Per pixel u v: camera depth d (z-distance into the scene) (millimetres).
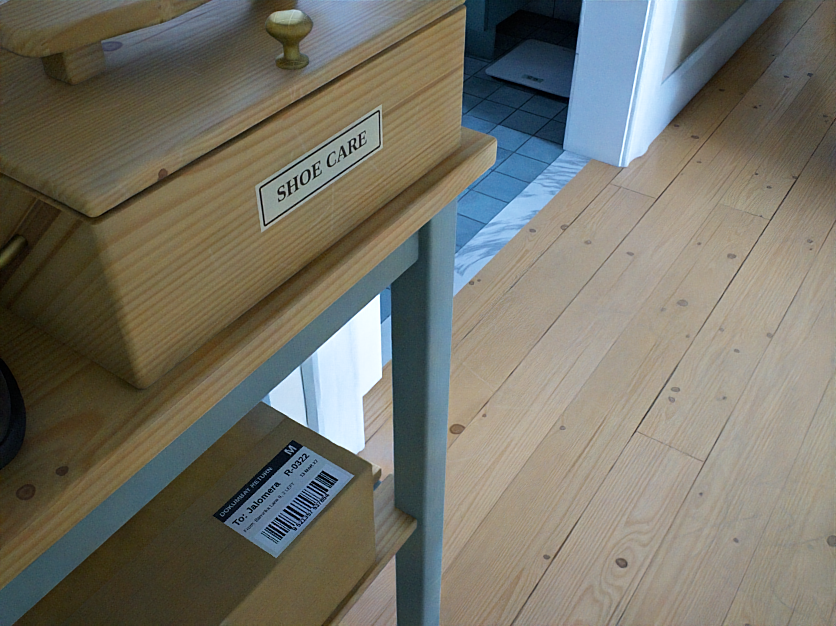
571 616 1192
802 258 1803
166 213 408
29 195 395
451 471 1381
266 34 494
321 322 586
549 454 1408
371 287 626
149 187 397
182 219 418
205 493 736
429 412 785
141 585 670
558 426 1453
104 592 666
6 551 376
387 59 509
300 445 775
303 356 583
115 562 685
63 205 386
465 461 1397
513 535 1291
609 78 1960
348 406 1319
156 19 440
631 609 1200
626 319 1658
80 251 396
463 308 1682
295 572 715
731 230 1878
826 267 1780
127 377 443
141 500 493
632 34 1872
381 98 519
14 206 411
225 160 427
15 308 483
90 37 422
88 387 446
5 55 473
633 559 1260
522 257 1806
